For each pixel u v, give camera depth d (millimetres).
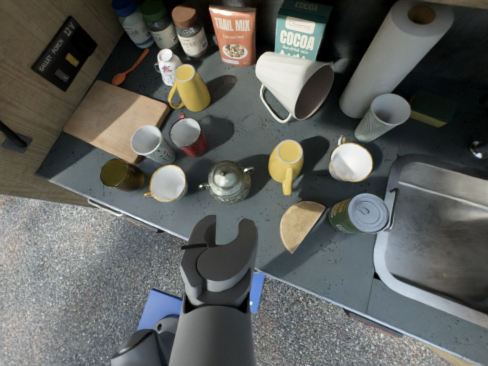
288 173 426
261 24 581
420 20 344
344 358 1112
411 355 1082
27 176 587
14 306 1402
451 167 467
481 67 483
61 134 631
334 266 443
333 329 1154
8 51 474
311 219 448
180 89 520
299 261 454
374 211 364
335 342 1136
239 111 579
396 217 556
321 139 527
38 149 592
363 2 448
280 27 479
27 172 584
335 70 580
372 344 1114
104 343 1272
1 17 448
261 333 1189
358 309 416
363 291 424
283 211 488
